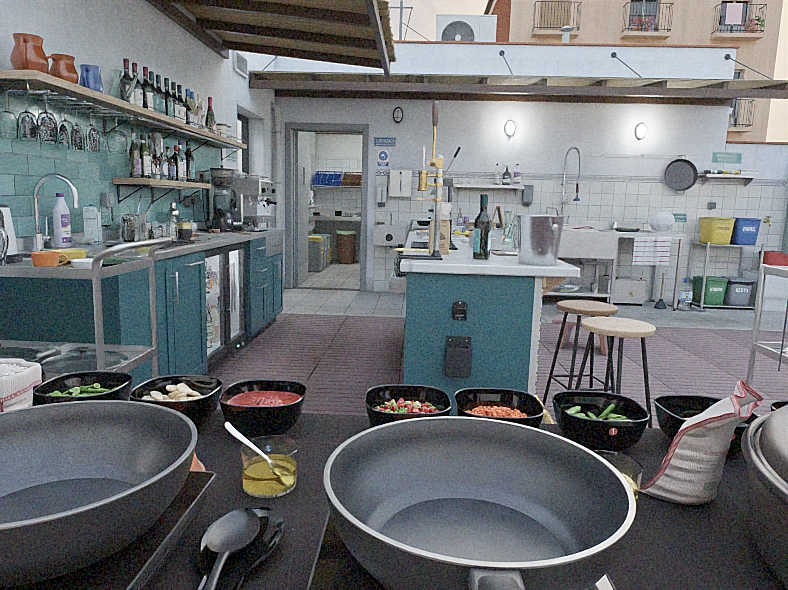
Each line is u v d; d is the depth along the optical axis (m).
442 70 7.017
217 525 0.701
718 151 7.008
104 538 0.518
